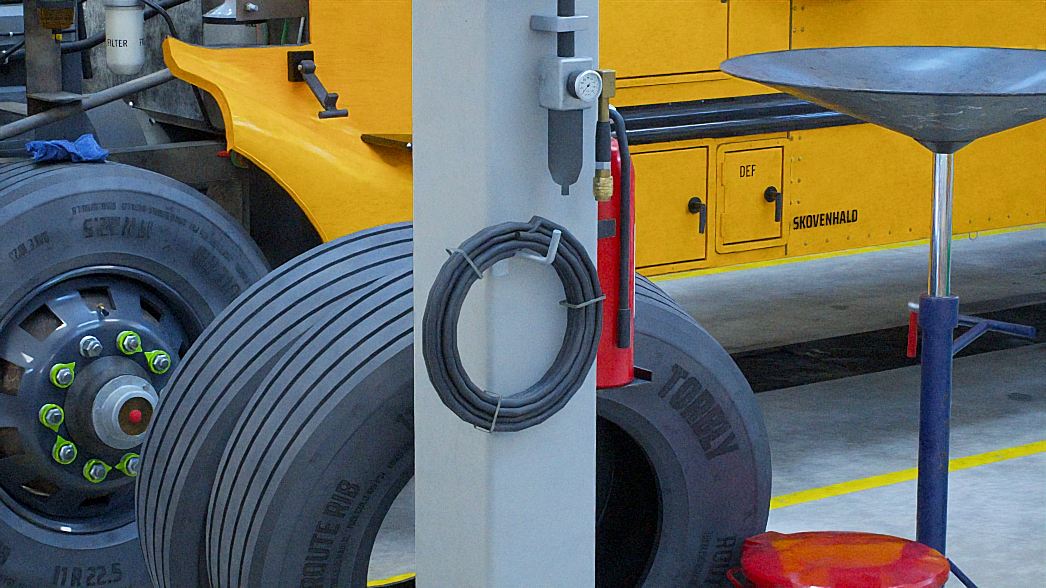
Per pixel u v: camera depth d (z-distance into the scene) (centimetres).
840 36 663.7
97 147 561.5
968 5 689.3
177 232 566.8
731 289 965.9
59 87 613.7
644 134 627.5
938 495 507.9
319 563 437.3
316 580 438.6
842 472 705.8
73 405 553.4
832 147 668.0
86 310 557.0
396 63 597.9
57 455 552.0
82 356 554.4
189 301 574.2
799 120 656.9
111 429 549.2
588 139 409.1
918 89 519.3
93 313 557.1
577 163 408.5
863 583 447.8
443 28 404.1
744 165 650.5
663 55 629.4
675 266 642.0
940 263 499.9
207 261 572.6
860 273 998.5
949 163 496.3
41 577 560.1
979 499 679.1
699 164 641.6
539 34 400.2
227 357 460.3
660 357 449.8
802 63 522.5
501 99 397.8
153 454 469.8
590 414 418.1
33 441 551.4
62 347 551.4
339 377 432.1
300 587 438.0
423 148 412.3
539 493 414.3
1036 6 704.8
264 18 601.0
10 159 622.3
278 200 627.6
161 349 565.7
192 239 569.3
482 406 397.9
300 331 453.6
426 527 424.1
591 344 410.3
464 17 399.1
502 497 410.0
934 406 504.4
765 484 474.7
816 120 660.6
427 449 421.2
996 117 471.7
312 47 595.7
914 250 1049.0
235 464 444.1
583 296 407.1
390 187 590.5
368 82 599.3
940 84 521.2
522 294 406.1
